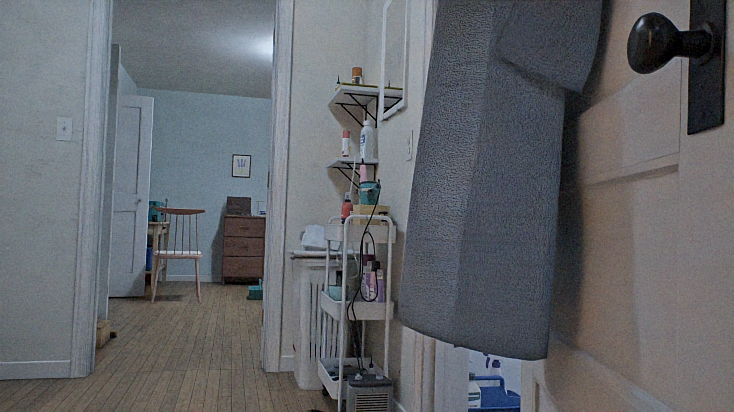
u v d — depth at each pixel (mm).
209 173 7466
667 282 585
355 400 2054
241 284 7207
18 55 2783
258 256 7108
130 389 2619
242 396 2563
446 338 905
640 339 646
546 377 1013
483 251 877
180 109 7408
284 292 3035
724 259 464
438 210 913
